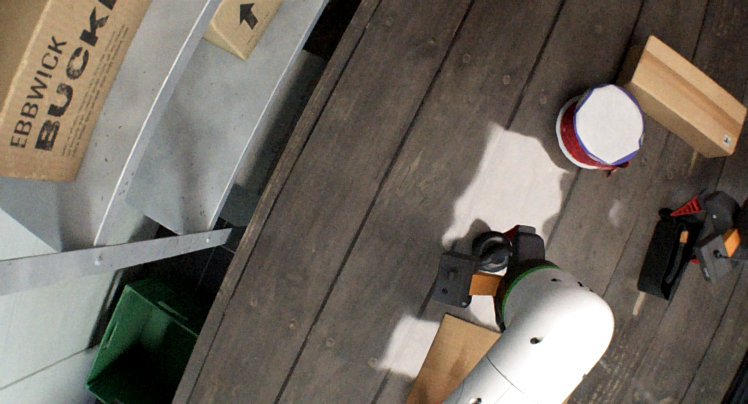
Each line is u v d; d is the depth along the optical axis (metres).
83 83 0.457
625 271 0.996
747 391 0.945
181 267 1.823
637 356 0.990
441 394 0.984
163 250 0.722
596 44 1.011
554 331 0.525
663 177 1.002
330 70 1.008
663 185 1.001
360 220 0.999
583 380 0.988
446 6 1.012
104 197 0.511
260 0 0.811
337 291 0.994
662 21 1.013
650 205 1.000
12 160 0.385
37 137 0.414
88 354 1.604
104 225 0.516
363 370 0.989
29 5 0.356
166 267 1.822
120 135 0.513
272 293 0.994
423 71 1.008
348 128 1.004
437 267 0.996
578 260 0.996
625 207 1.000
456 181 1.001
